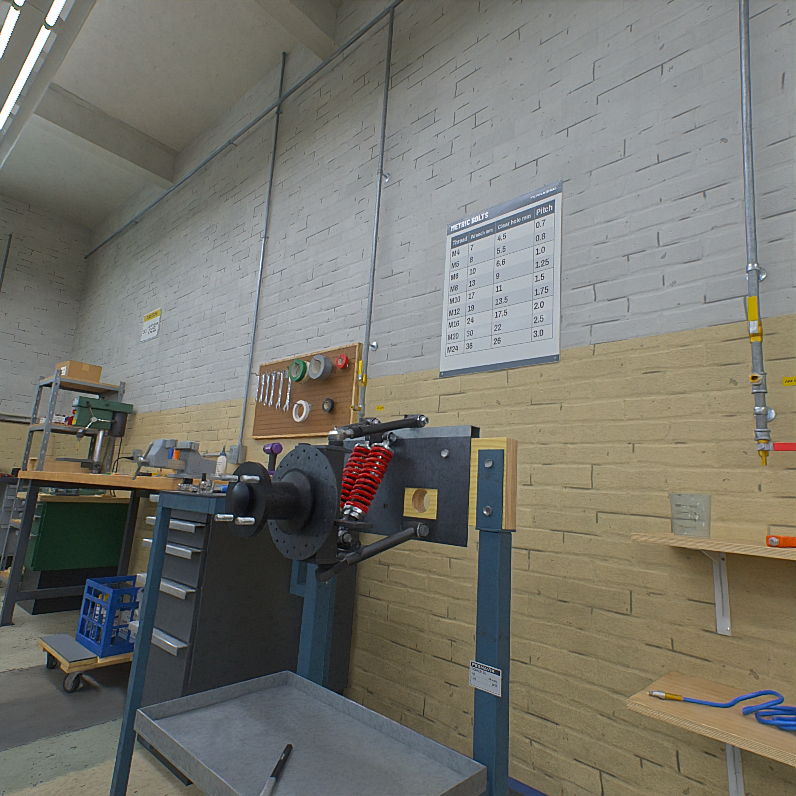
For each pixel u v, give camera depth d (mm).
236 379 3132
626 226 1616
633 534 1199
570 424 1623
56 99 3887
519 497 1698
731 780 1214
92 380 4359
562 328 1701
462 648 1746
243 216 3450
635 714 1368
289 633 1846
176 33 3321
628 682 1391
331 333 2561
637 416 1491
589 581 1501
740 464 1305
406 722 1849
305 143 3058
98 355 5045
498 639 978
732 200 1428
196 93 3797
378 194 2407
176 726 1059
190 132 4213
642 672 1372
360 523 920
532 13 2036
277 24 3198
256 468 907
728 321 1379
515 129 1989
